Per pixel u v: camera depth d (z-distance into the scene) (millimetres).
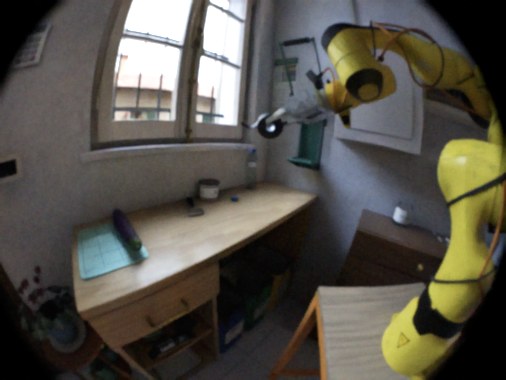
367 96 277
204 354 629
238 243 465
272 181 1131
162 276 310
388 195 673
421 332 116
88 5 183
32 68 157
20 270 224
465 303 66
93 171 434
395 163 625
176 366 513
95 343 285
